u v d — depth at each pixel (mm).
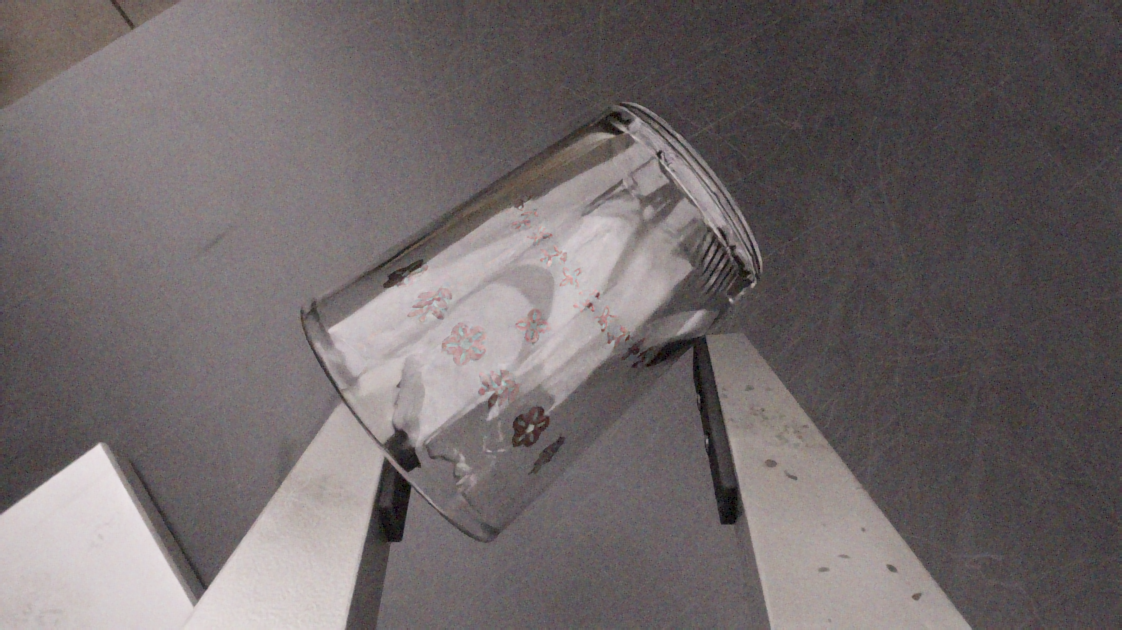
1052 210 301
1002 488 256
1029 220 300
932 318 284
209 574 259
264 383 289
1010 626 237
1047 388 270
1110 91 325
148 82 360
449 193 321
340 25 367
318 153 334
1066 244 294
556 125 333
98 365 296
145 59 367
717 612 245
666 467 266
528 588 252
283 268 310
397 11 369
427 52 356
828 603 96
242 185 330
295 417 282
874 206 306
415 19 366
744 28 351
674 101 335
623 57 348
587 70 346
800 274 295
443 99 343
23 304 310
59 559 247
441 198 320
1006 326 281
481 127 335
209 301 306
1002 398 269
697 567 251
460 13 366
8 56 1647
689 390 278
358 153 333
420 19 366
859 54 341
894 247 298
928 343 280
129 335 301
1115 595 238
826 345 282
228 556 261
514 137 332
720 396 127
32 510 255
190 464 276
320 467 121
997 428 265
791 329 286
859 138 321
